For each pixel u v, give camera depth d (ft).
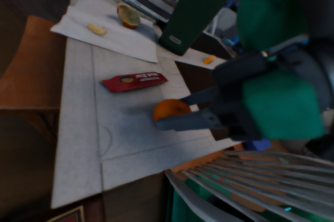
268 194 0.872
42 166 1.930
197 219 1.888
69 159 0.374
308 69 0.211
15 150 1.896
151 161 0.483
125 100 0.590
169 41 1.033
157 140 0.547
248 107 0.217
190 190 0.861
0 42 2.710
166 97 0.737
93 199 1.197
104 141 0.447
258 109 0.209
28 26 1.159
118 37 0.862
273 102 0.190
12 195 1.650
